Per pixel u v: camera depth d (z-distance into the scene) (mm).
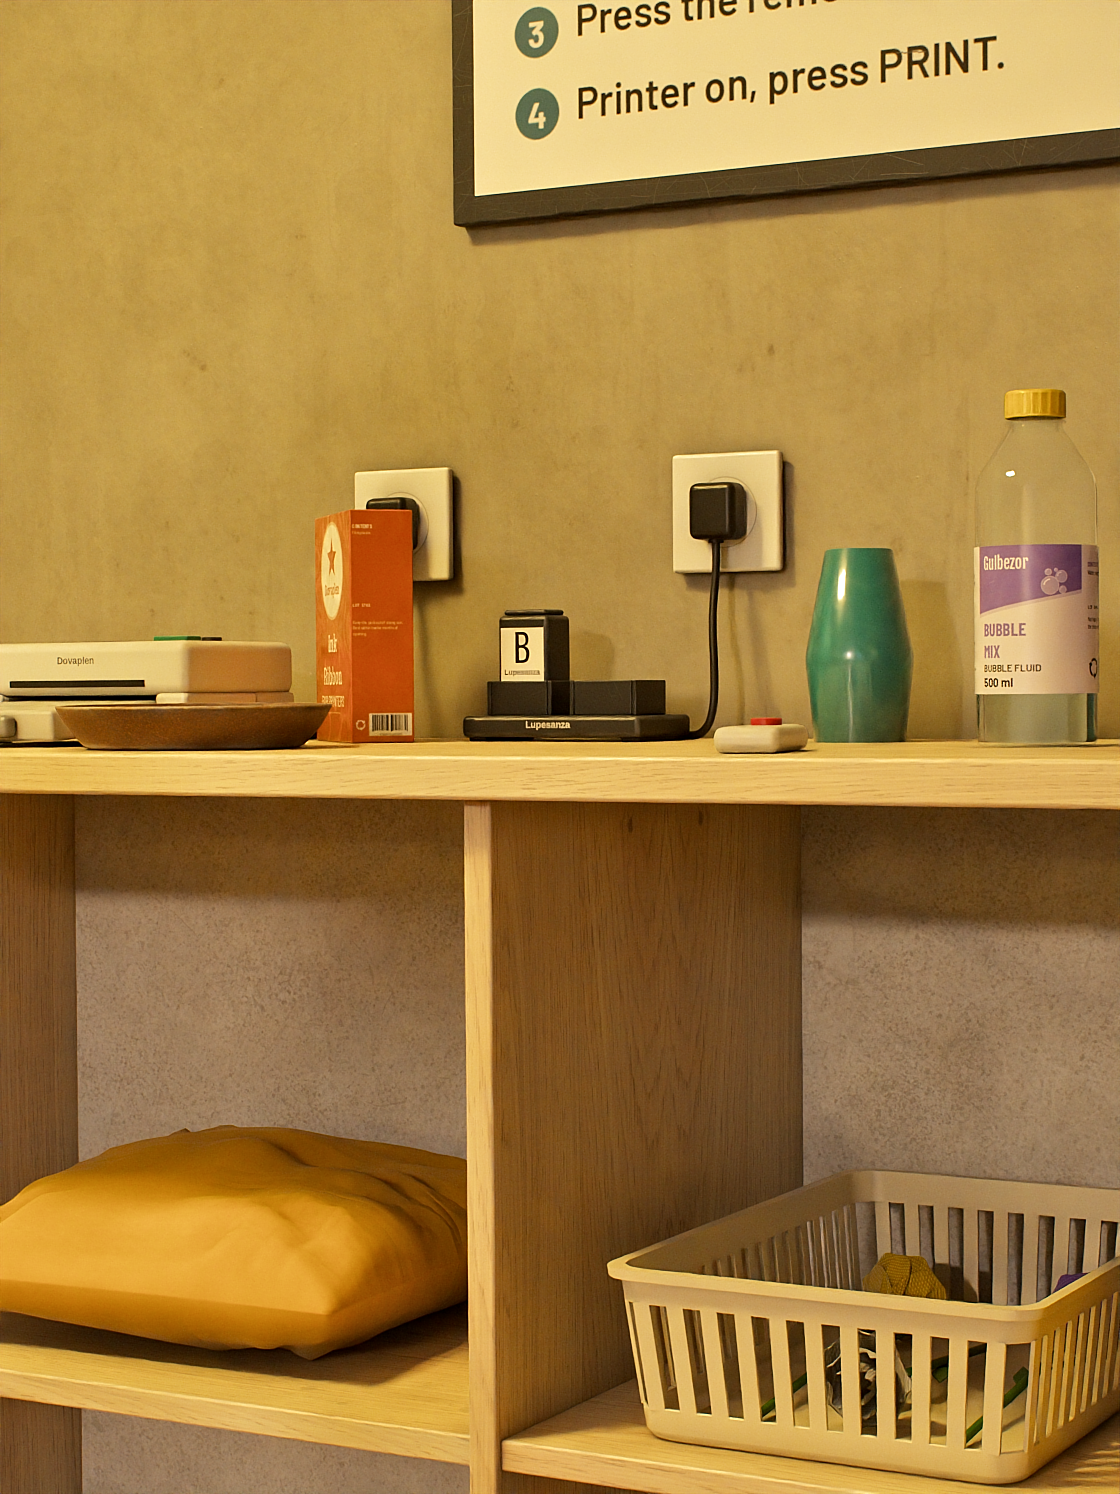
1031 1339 1491
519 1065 1624
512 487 2092
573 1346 1682
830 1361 1616
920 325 1933
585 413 2060
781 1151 1942
